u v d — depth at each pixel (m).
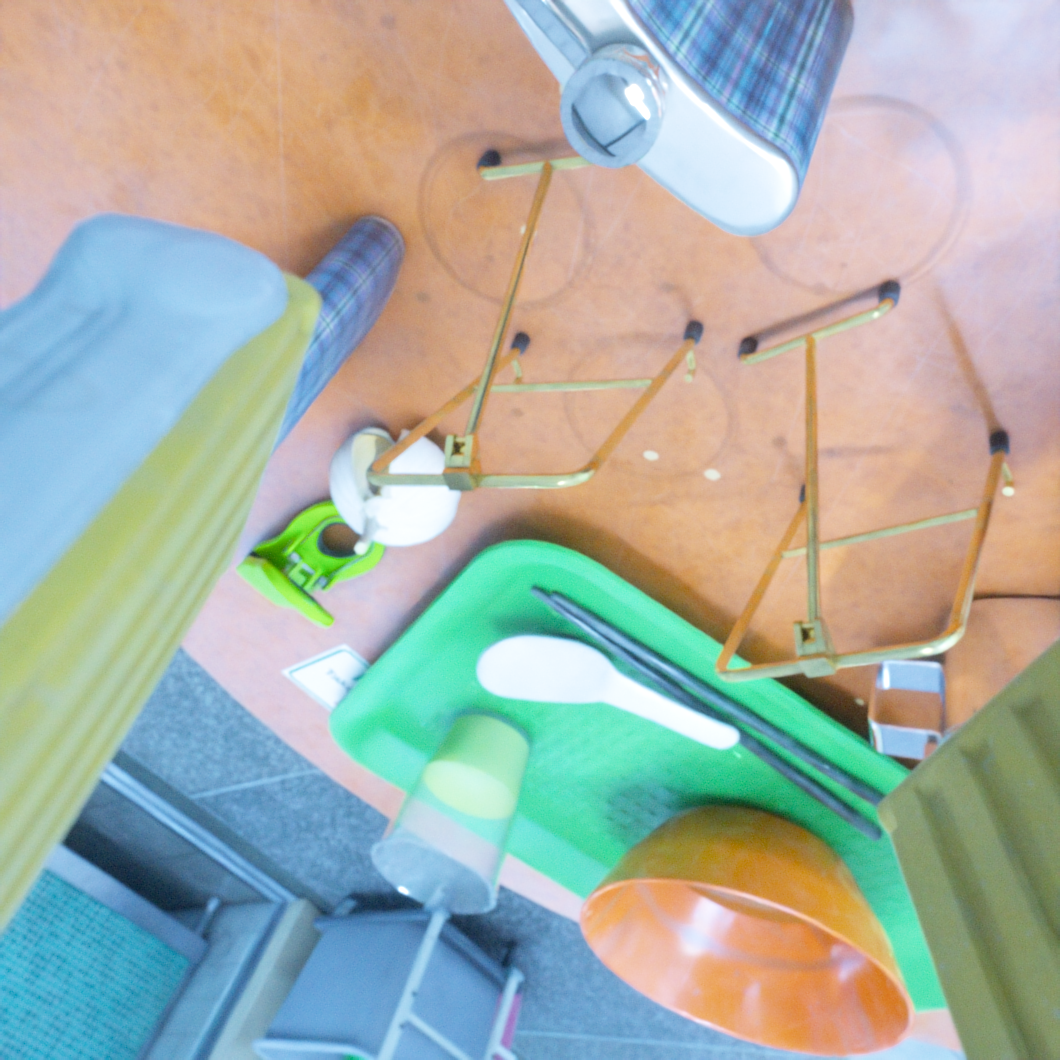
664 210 0.342
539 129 0.337
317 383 0.354
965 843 0.075
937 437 0.371
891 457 0.383
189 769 2.762
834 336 0.355
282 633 0.622
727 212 0.228
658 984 0.620
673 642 0.495
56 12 0.369
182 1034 3.089
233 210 0.403
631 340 0.383
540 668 0.528
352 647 0.608
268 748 2.519
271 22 0.343
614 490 0.442
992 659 0.391
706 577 0.463
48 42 0.378
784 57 0.243
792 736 0.517
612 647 0.505
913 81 0.293
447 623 0.524
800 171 0.222
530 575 0.494
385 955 2.648
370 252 0.366
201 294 0.053
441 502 0.443
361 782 0.735
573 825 0.664
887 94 0.297
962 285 0.329
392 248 0.377
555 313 0.386
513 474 0.275
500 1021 2.693
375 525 0.438
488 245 0.374
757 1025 0.611
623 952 0.612
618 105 0.206
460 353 0.415
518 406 0.426
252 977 3.061
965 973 0.071
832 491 0.404
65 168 0.417
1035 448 0.362
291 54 0.348
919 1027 0.707
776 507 0.419
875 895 0.597
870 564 0.425
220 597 0.615
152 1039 3.157
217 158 0.388
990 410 0.357
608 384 0.335
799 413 0.382
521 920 2.762
